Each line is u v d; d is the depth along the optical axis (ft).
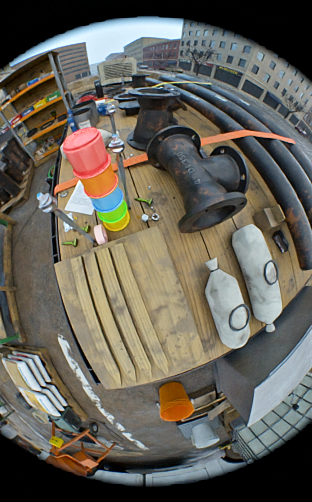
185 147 1.149
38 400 1.419
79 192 1.663
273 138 1.225
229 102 1.520
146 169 1.770
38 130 3.267
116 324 1.145
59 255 1.483
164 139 1.191
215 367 1.583
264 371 0.688
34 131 3.072
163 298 1.240
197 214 0.998
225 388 1.229
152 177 1.737
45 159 4.726
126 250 1.328
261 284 1.127
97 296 1.167
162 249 1.339
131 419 2.500
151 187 1.697
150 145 1.246
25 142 3.099
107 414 2.522
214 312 1.191
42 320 3.383
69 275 1.258
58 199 1.651
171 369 1.071
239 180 1.160
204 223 1.452
